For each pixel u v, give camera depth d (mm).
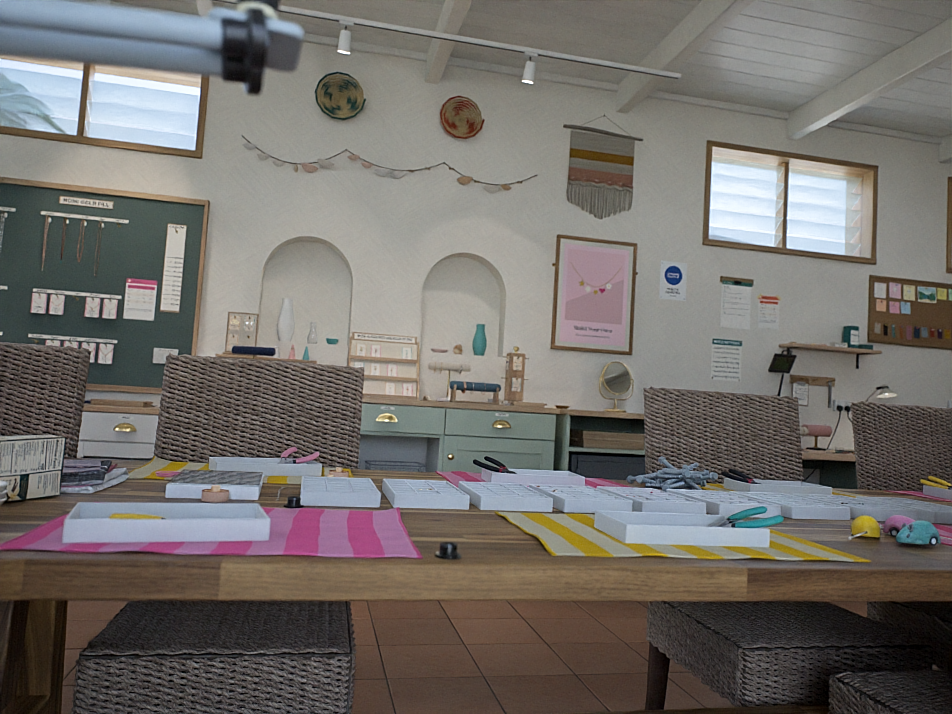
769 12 3675
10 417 1654
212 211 4033
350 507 1164
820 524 1300
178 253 3954
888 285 4963
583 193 4500
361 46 4236
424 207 4296
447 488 1317
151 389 3882
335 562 780
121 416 3586
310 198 4154
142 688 1254
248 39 470
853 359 4885
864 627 1688
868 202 5009
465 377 4297
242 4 492
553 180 4483
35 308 3765
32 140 3852
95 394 3854
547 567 828
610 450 3973
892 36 3830
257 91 522
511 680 2488
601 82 4557
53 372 1691
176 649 1280
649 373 4555
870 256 4953
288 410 1791
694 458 2002
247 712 1279
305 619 1496
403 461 4055
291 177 4137
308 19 4023
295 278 4249
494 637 2934
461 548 894
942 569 948
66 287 3829
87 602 3066
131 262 3905
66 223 3819
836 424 4830
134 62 486
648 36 3982
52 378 1687
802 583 898
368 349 4137
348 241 4188
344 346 4152
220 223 4039
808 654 1519
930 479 2050
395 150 4276
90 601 3082
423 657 2658
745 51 4080
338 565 777
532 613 3305
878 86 4061
